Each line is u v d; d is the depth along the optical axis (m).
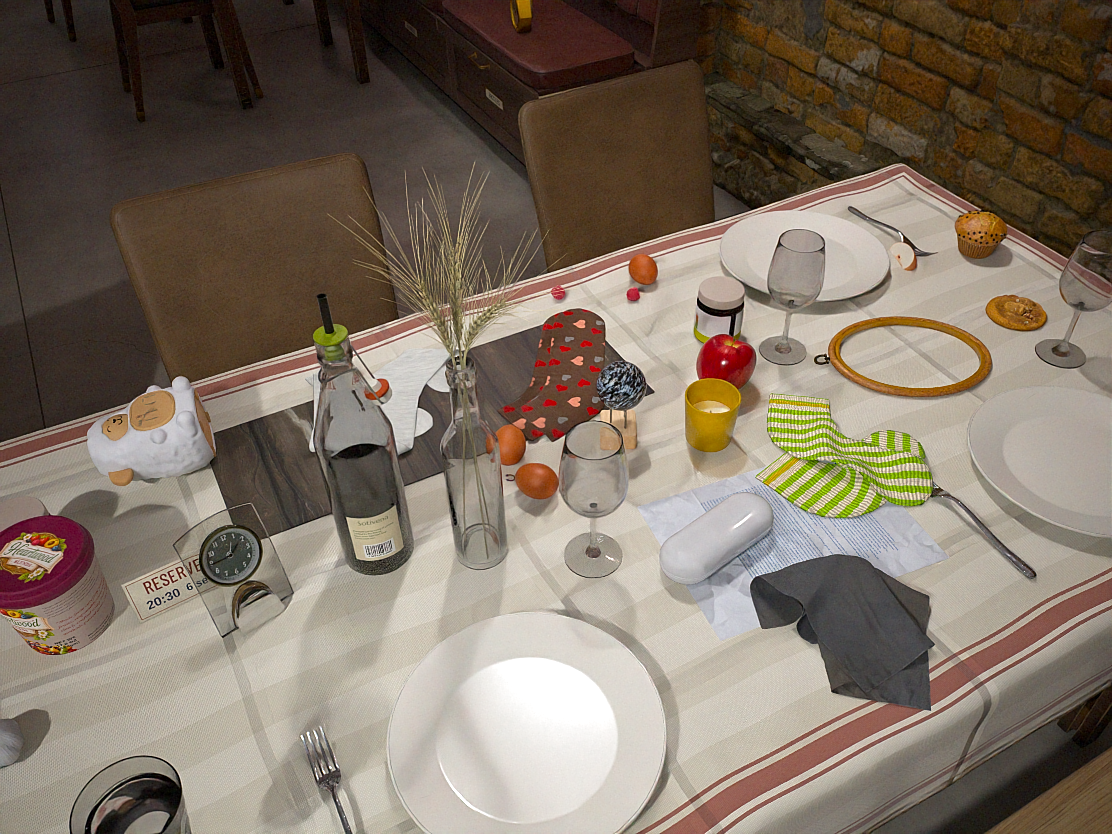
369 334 1.413
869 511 1.131
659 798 0.875
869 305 1.450
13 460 1.229
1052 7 2.001
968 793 1.648
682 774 0.893
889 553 1.087
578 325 1.414
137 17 3.536
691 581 1.040
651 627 1.018
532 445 1.233
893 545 1.095
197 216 1.598
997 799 1.639
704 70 3.277
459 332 0.903
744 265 1.519
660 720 0.911
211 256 1.626
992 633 1.002
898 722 0.924
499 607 1.042
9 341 2.688
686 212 2.037
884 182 1.726
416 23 3.765
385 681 0.975
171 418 1.147
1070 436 1.214
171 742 0.929
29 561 0.959
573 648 0.984
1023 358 1.346
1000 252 1.551
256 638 1.018
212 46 4.085
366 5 4.271
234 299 1.666
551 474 1.139
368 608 1.044
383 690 0.967
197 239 1.608
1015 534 1.104
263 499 1.167
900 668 0.969
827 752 0.903
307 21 4.567
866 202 1.681
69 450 1.243
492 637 0.993
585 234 1.939
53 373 2.575
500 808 0.865
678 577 1.039
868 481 1.144
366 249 1.715
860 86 2.721
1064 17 1.980
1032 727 1.092
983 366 1.320
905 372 1.328
